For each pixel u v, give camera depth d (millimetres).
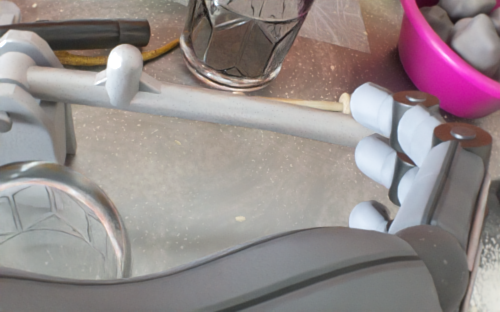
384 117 117
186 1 412
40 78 226
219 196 318
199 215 307
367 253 53
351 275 50
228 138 344
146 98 237
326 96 390
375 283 51
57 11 371
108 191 300
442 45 353
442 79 382
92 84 231
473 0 395
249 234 309
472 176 81
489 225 362
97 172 305
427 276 56
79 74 232
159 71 362
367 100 122
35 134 232
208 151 335
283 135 358
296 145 356
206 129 344
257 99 253
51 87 227
